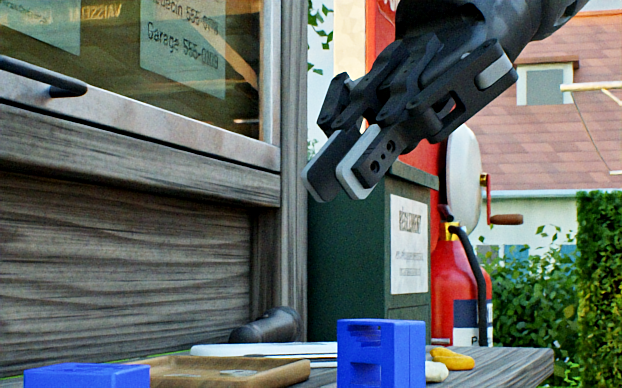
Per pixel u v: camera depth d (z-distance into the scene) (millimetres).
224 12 1237
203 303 1167
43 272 870
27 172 850
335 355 919
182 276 1118
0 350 812
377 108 598
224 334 1221
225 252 1228
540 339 10053
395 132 557
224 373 778
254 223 1301
